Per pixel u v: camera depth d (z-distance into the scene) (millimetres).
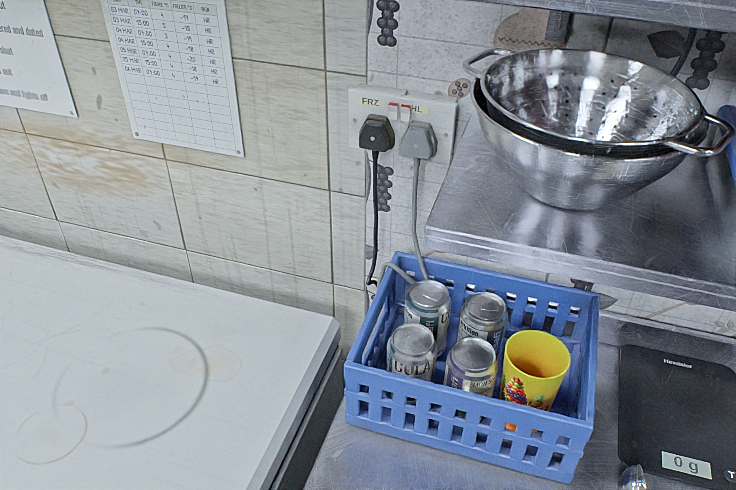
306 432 942
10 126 1136
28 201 1254
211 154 1025
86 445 813
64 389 884
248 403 871
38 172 1190
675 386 877
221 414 856
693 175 718
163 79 957
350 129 870
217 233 1135
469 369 763
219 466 793
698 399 859
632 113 696
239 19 860
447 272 919
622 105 705
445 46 794
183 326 985
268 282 1173
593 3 487
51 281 1063
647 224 642
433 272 927
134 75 970
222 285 1221
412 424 808
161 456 803
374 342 893
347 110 895
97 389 886
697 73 718
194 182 1076
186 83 949
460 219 645
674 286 586
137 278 1072
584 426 695
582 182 578
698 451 794
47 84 1039
